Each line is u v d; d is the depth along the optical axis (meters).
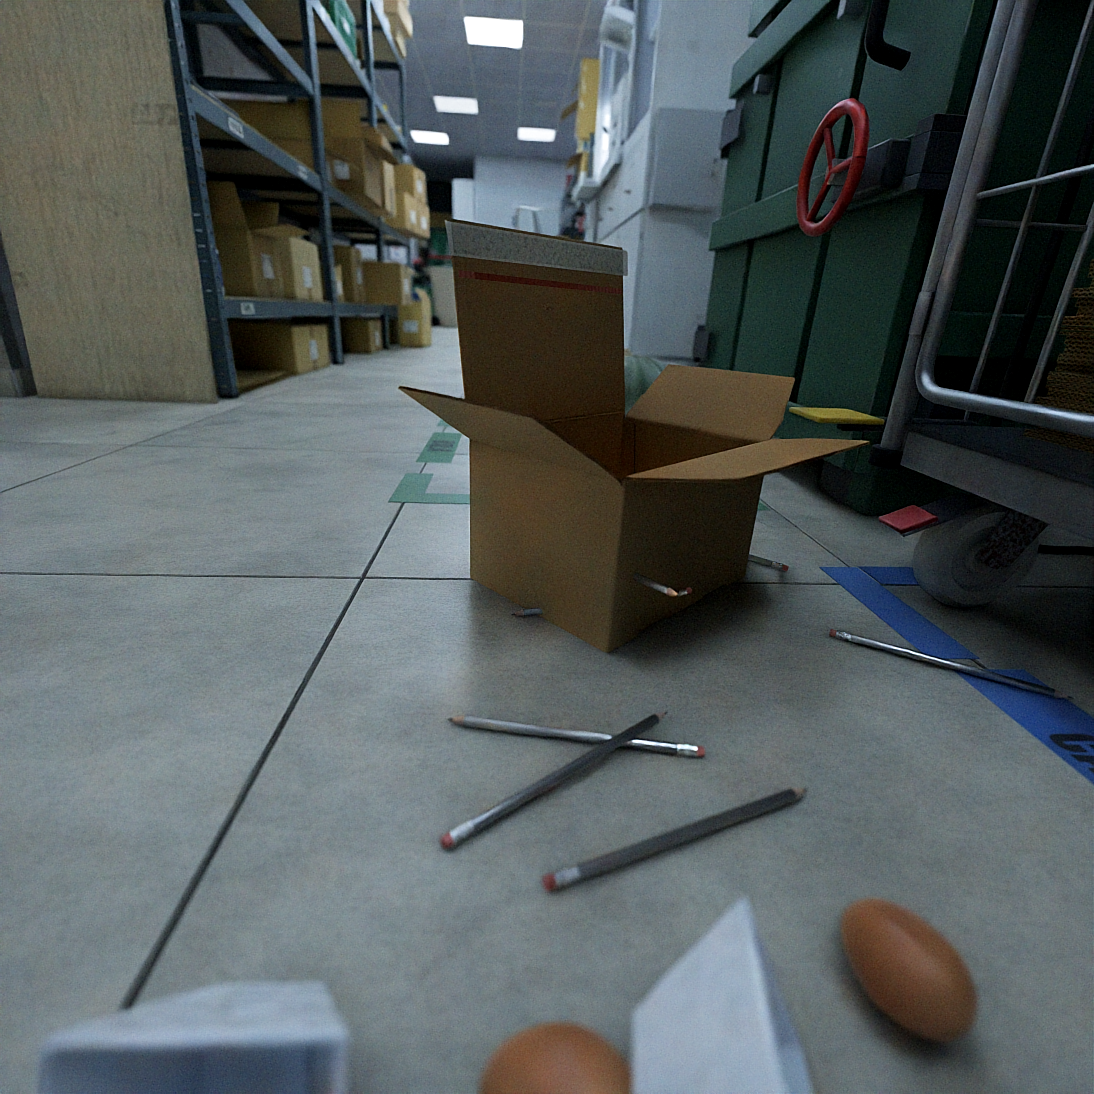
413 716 0.427
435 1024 0.244
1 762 0.369
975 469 0.526
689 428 0.695
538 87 7.379
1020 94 0.714
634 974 0.266
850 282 0.916
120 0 1.353
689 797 0.366
